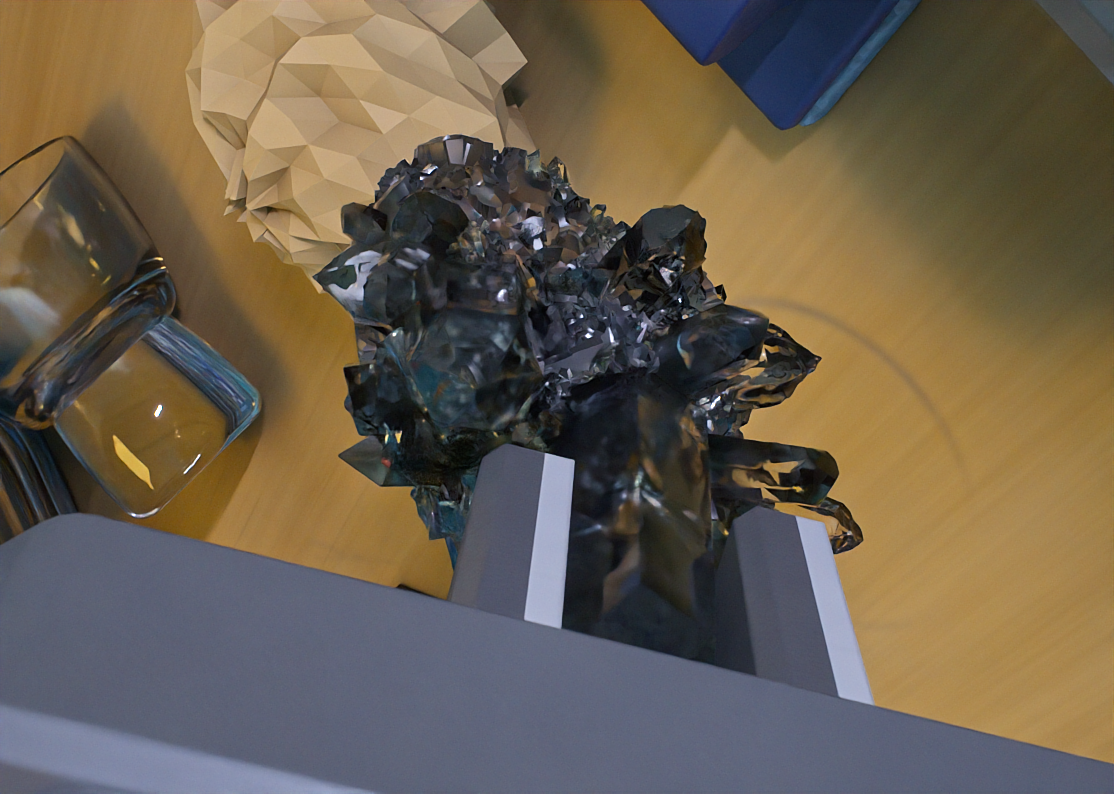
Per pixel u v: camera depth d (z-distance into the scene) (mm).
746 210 301
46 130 441
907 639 327
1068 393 276
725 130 296
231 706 105
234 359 436
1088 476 281
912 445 303
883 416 304
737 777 112
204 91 293
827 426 314
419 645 116
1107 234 257
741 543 179
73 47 415
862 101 275
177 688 106
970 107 262
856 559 325
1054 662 305
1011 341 278
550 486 175
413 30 285
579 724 112
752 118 291
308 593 118
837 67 260
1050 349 274
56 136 440
